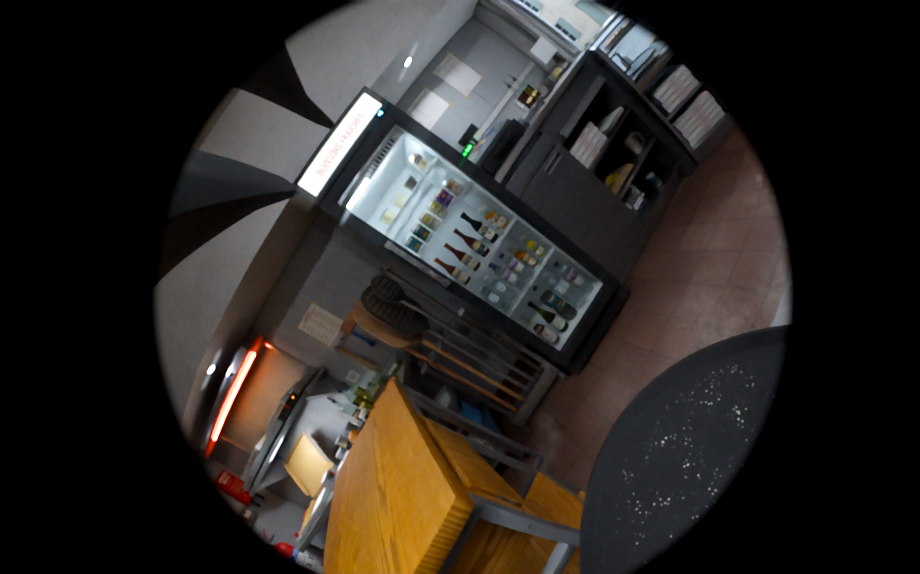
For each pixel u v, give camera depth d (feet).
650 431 0.889
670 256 5.109
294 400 5.060
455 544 1.161
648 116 5.269
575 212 5.210
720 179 4.834
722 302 3.695
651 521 0.704
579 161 5.102
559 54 5.721
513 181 4.897
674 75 4.611
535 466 4.968
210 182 0.255
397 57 4.510
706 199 4.954
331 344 6.319
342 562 1.722
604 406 4.581
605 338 5.482
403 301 5.228
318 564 4.872
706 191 5.053
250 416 6.105
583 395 5.133
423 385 6.891
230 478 5.692
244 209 0.286
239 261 4.360
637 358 4.549
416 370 6.467
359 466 2.913
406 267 6.450
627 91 5.093
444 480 1.310
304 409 6.363
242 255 4.360
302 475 5.883
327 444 6.579
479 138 6.353
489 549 1.292
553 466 4.734
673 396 0.889
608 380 4.826
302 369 6.247
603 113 5.764
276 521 5.687
